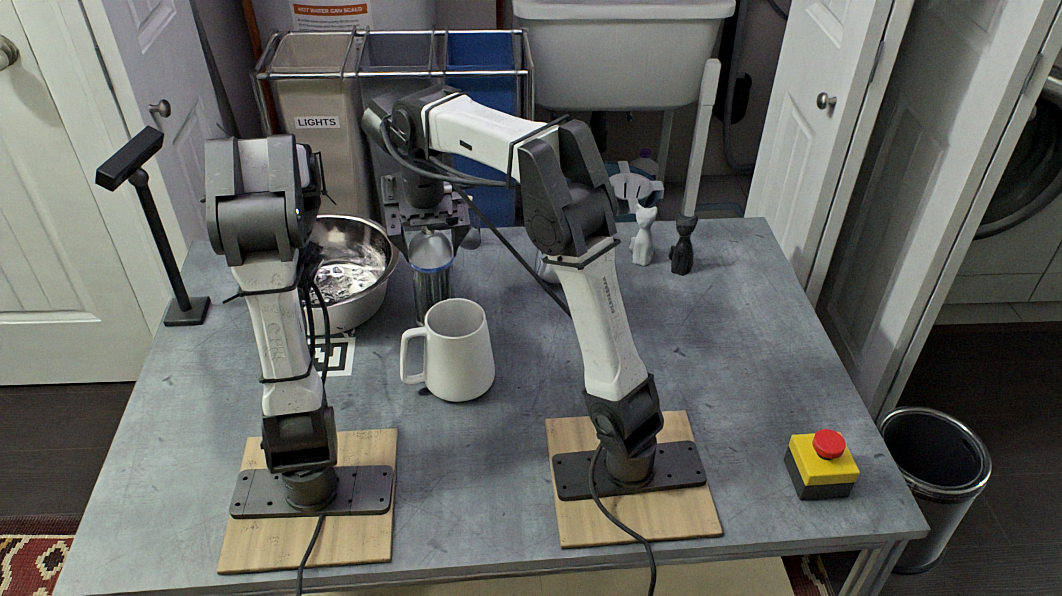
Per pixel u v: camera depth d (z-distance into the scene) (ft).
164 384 3.873
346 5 6.338
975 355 7.453
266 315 2.851
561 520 3.304
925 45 5.119
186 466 3.507
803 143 5.193
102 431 6.568
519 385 3.914
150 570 3.127
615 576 4.848
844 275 6.449
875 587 3.696
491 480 3.482
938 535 5.461
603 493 3.377
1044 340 7.628
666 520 3.314
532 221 2.880
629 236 4.870
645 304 4.392
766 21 8.533
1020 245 7.463
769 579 4.853
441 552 3.212
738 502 3.421
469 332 3.912
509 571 3.306
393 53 6.293
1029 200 6.974
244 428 3.675
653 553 3.249
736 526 3.331
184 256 4.949
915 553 5.593
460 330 3.912
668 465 3.488
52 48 4.949
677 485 3.417
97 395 6.864
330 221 4.464
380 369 3.977
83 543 3.211
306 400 3.036
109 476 3.459
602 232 2.971
